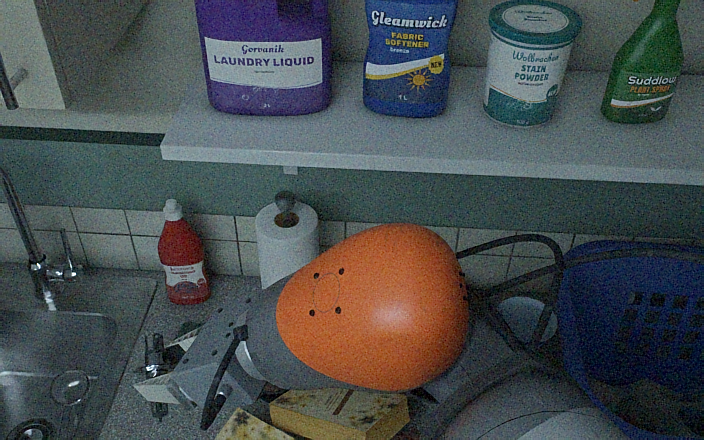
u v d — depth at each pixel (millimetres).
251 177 1186
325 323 525
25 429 1278
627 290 1089
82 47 792
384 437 978
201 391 648
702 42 975
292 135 878
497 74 862
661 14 818
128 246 1312
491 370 458
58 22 733
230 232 1269
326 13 856
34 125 1150
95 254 1332
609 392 1061
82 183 1222
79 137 1158
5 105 766
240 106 898
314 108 907
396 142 868
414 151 853
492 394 441
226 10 816
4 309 1273
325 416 990
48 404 1320
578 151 855
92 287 1312
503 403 425
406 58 857
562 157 845
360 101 942
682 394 1129
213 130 885
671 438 806
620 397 1054
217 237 1280
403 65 862
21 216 1175
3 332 1309
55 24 727
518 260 1262
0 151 1190
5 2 687
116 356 1189
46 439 1263
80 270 1269
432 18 818
